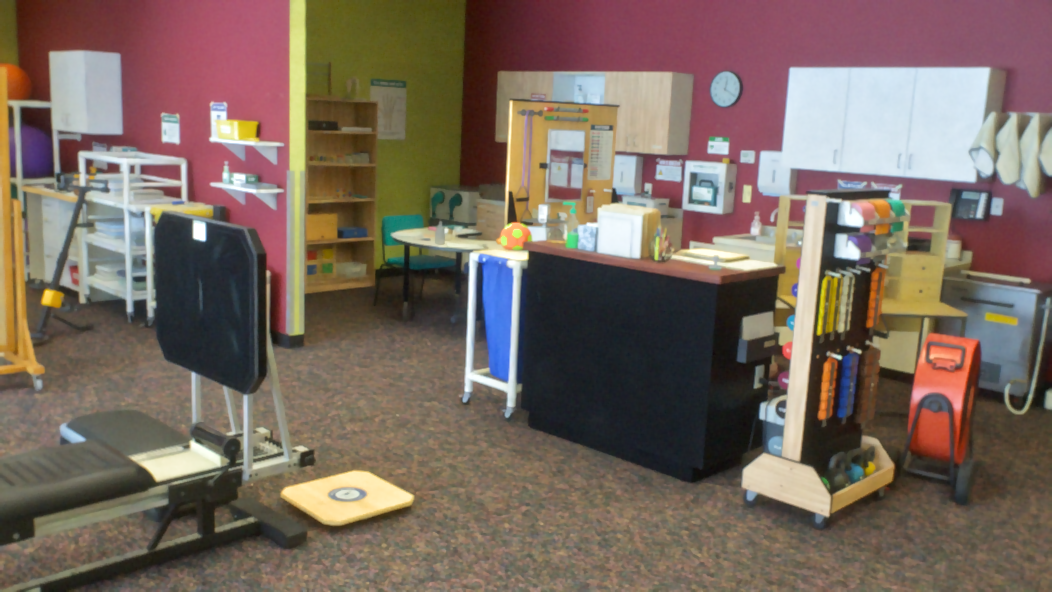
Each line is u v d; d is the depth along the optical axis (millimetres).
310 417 5672
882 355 7075
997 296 6510
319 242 9351
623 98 8850
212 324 3721
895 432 5899
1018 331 6440
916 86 7007
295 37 6856
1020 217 6918
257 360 3536
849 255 4284
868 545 4280
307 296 9223
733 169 8439
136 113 8600
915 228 6044
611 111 7815
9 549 3874
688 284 4777
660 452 5000
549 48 9843
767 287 4992
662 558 4060
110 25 8785
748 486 4592
